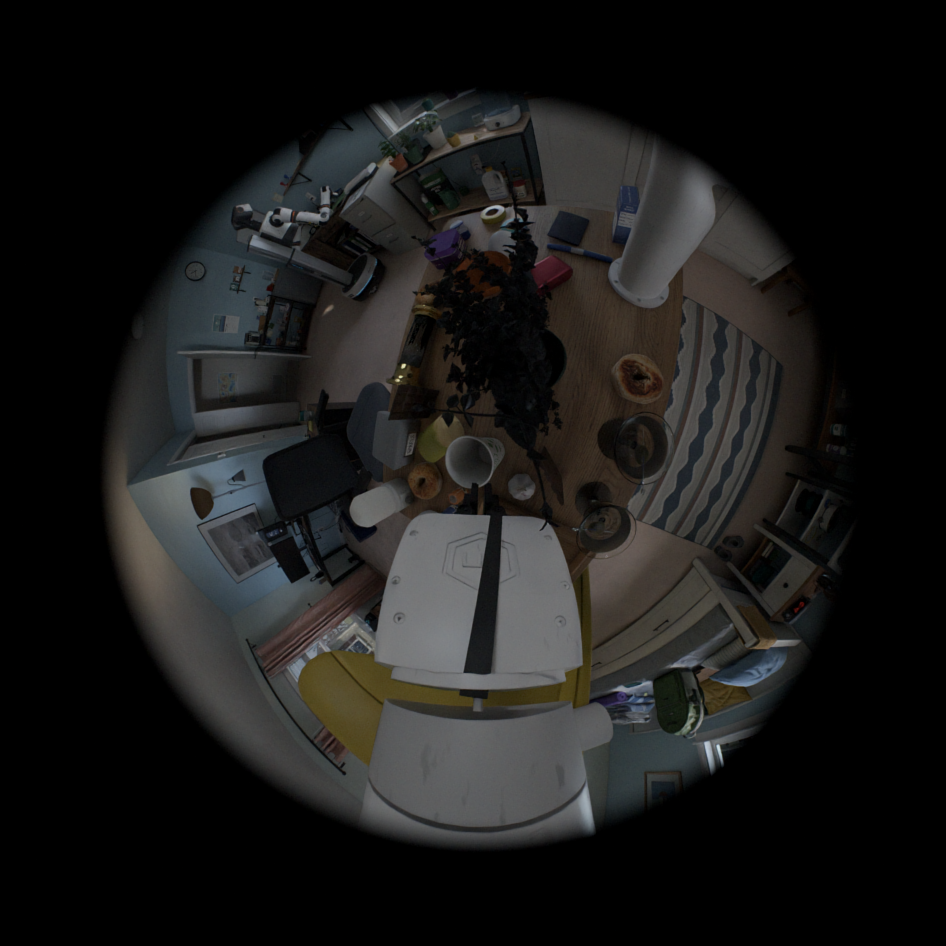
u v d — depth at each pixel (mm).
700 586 561
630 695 600
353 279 927
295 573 1545
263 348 1389
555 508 348
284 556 1388
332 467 824
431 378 378
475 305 166
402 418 326
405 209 491
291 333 1727
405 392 291
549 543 100
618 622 1085
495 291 241
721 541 594
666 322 164
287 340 1728
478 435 372
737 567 502
